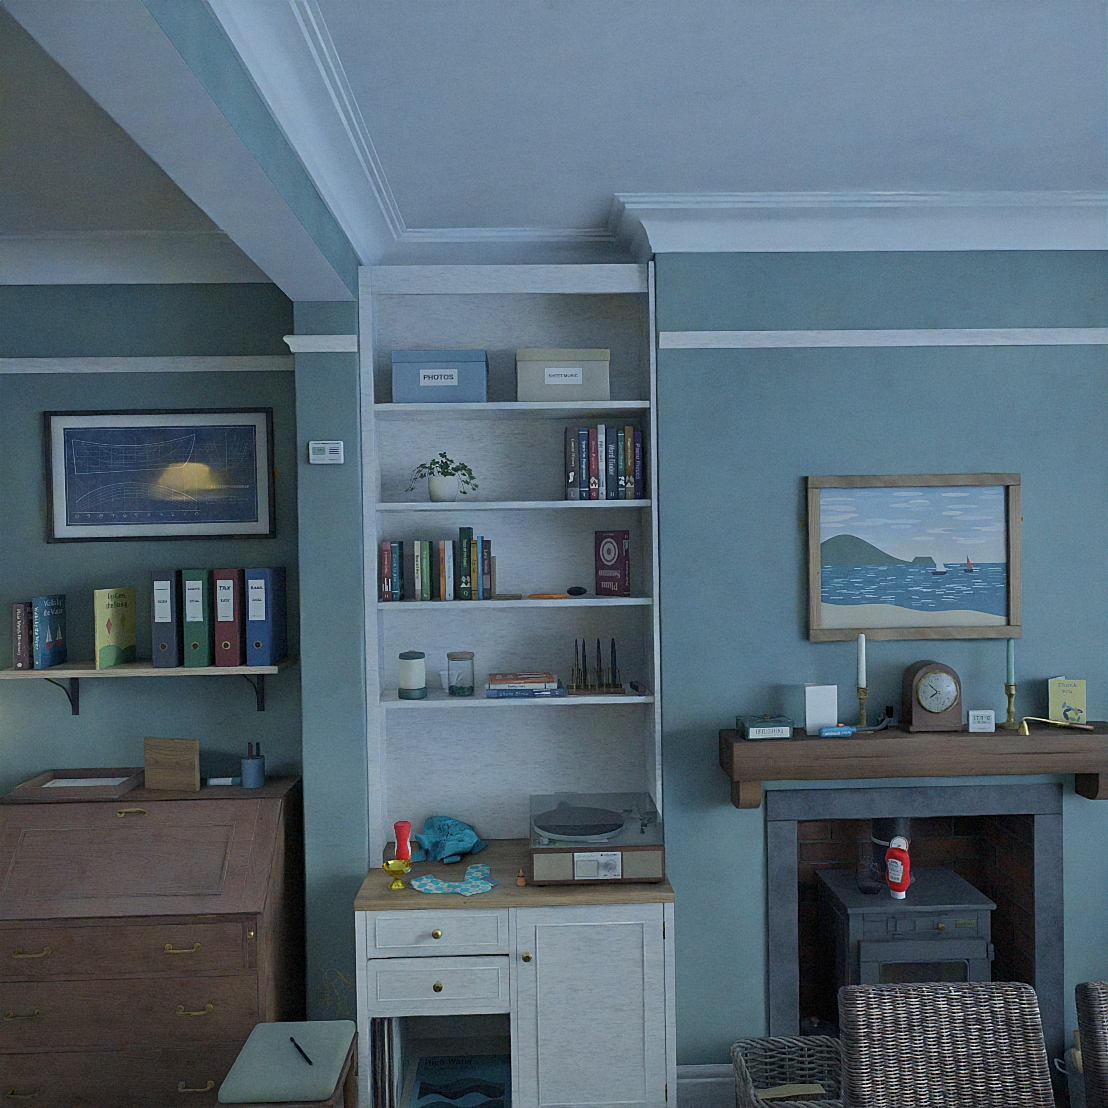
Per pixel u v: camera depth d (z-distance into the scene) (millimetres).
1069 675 2917
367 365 2870
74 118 2187
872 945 2848
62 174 2513
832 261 2874
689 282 2862
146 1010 2664
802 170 2566
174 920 2665
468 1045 3115
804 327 2875
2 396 3099
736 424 2874
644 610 3115
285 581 3116
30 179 2543
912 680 2779
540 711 3161
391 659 3144
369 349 2869
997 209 2805
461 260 3104
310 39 1824
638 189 2686
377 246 2986
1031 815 2924
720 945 2898
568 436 2938
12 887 2693
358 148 2332
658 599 2882
